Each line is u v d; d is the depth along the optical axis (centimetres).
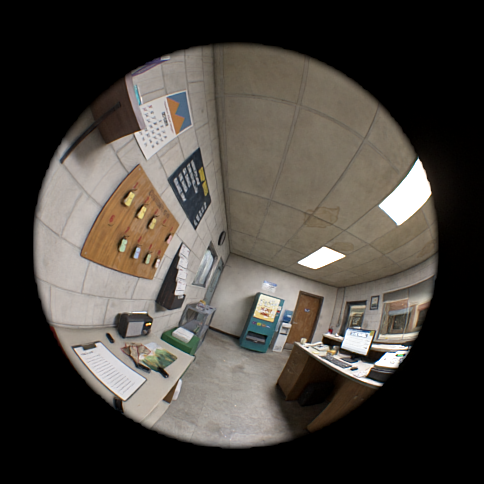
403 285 110.2
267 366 196.1
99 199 32.5
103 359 19.5
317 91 32.2
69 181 14.4
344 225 142.0
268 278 411.3
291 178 121.5
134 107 12.4
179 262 115.0
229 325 356.9
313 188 119.8
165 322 123.2
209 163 112.1
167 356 54.5
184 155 74.4
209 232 185.5
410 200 41.5
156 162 55.5
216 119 83.1
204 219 152.6
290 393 86.0
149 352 48.6
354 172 77.0
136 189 46.7
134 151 38.7
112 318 48.7
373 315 178.0
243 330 329.0
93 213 31.6
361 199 95.4
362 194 89.8
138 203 54.6
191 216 118.2
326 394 62.1
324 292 387.7
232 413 55.7
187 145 71.6
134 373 25.9
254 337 287.1
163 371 38.2
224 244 314.2
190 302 196.4
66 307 16.7
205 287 272.2
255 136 92.6
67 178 12.7
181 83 29.4
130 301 65.8
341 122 45.8
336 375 86.1
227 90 54.1
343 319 292.1
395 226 83.4
